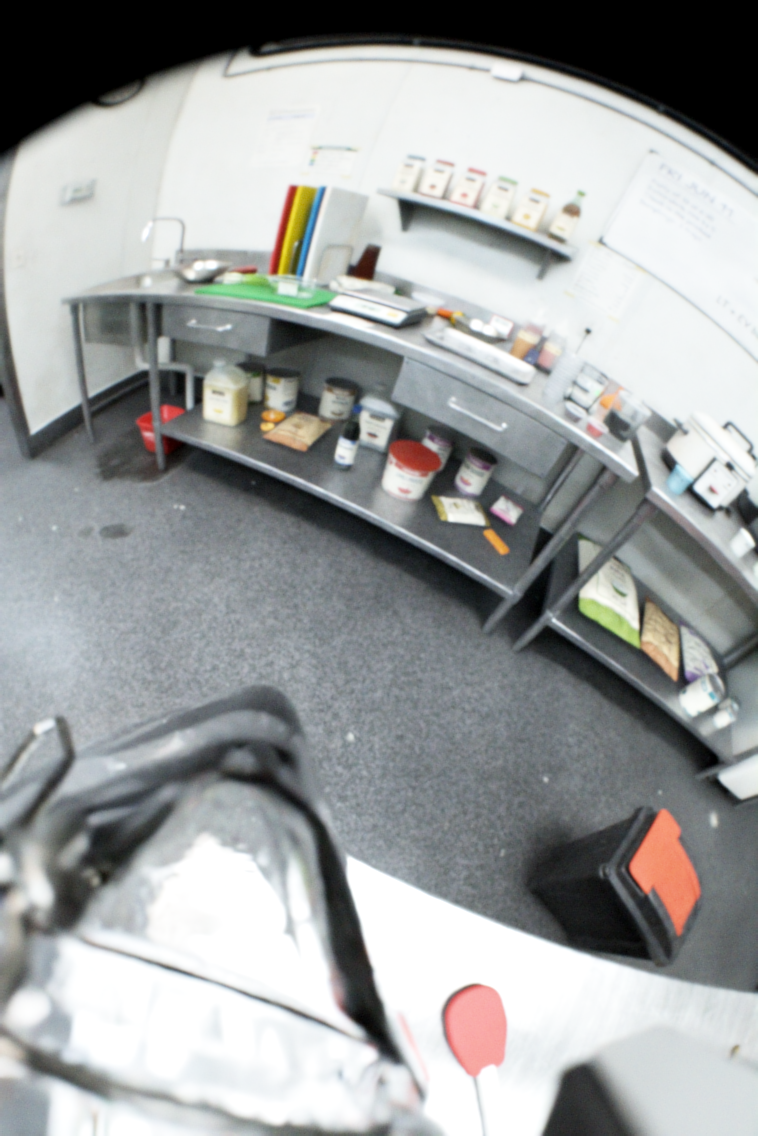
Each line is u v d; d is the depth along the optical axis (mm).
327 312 839
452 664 1518
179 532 1466
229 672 1281
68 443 1557
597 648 1410
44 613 1172
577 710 1594
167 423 1387
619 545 1043
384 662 1445
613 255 671
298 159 595
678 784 1598
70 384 1366
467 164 528
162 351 1700
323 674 1365
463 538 1458
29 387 1127
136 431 1692
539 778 1409
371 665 1426
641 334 896
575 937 1129
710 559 1467
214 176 656
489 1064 256
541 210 577
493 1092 242
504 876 1222
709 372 848
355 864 326
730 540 921
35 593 1189
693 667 1479
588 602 1397
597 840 1059
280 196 796
